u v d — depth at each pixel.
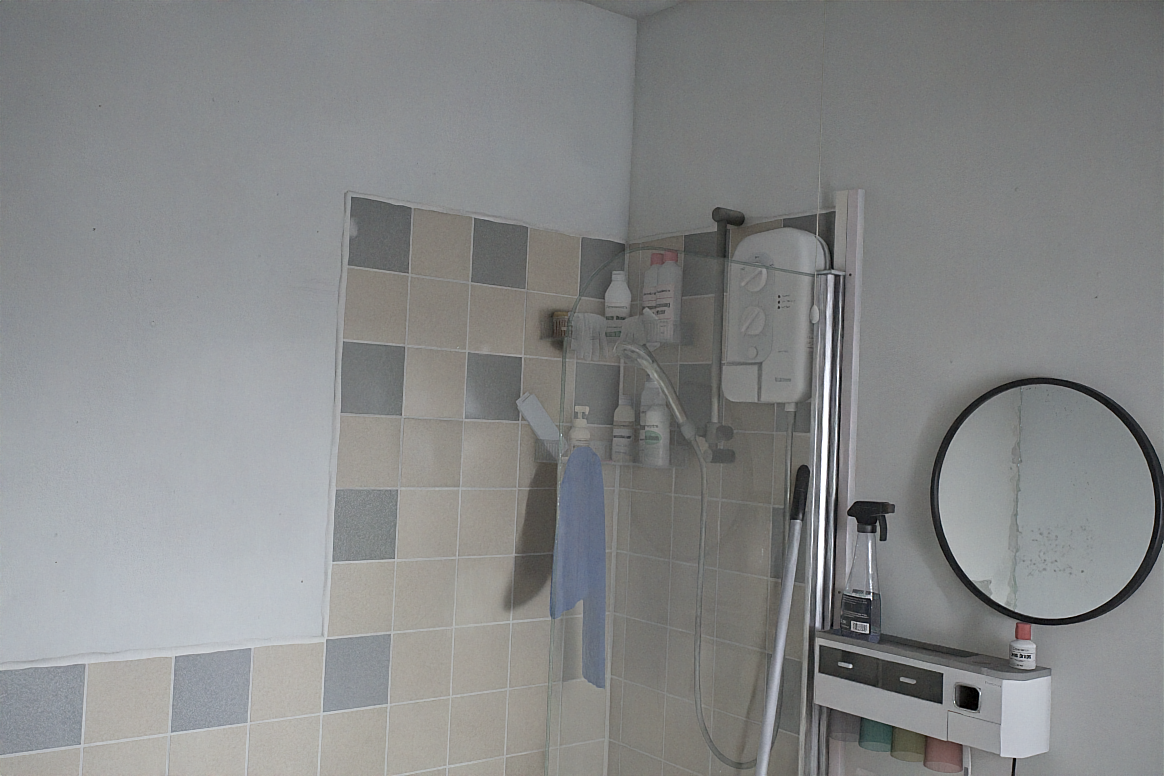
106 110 2.008
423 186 2.407
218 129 2.133
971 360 1.985
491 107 2.515
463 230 2.462
